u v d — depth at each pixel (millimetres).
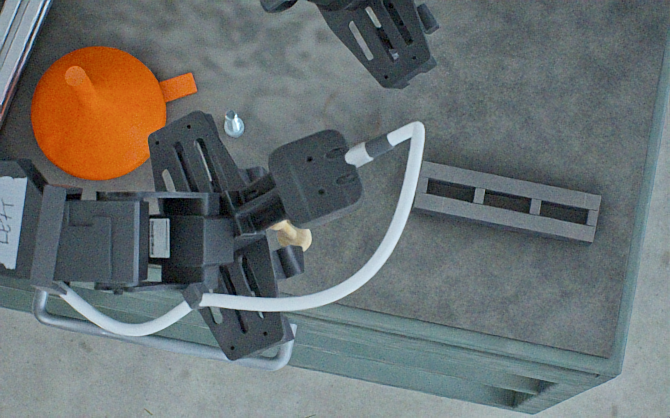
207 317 1033
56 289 936
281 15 1451
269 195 972
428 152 1429
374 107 1436
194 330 2031
